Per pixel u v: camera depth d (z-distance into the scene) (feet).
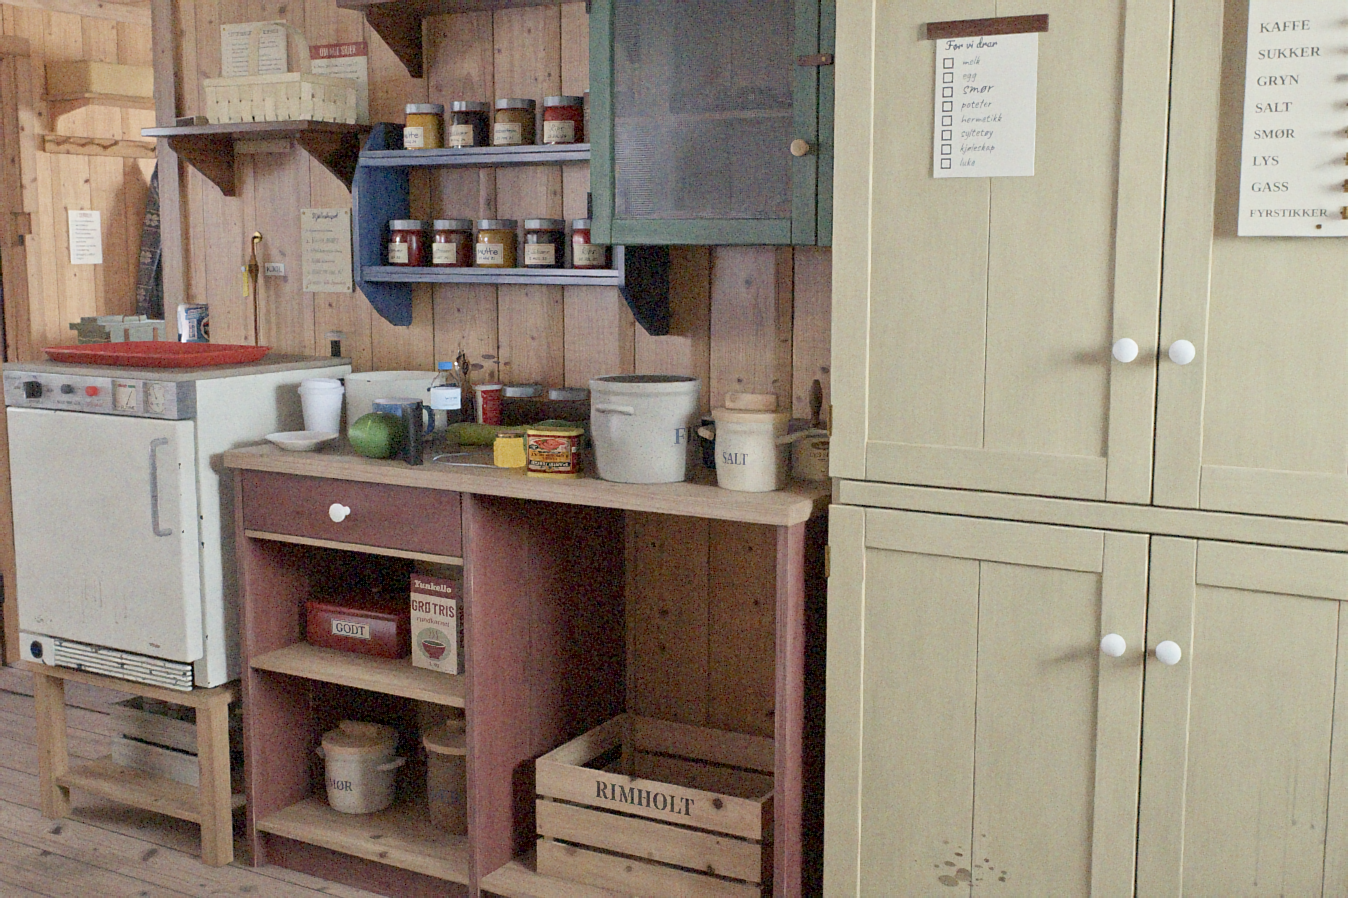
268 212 11.725
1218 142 6.684
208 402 9.870
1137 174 6.853
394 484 9.064
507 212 10.580
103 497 10.104
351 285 11.356
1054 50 6.999
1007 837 7.568
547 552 9.574
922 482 7.554
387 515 9.202
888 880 7.932
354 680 9.518
